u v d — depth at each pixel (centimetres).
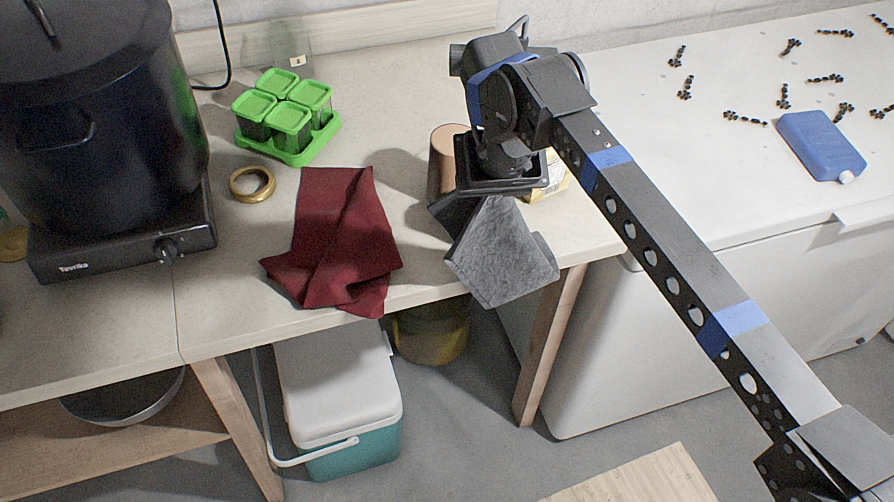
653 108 128.9
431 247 101.0
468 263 92.0
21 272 95.2
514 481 166.5
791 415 37.9
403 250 100.4
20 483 118.1
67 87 72.6
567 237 103.3
